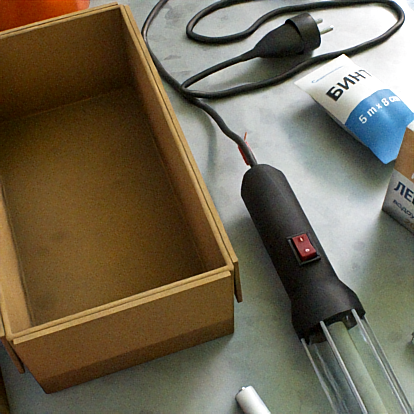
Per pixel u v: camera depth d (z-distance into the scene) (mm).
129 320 423
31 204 569
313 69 653
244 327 511
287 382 487
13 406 481
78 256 541
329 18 692
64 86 609
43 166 590
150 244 546
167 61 663
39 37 556
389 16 693
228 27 687
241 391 470
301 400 480
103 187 577
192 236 547
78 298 521
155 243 546
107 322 416
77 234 552
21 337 403
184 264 536
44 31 553
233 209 568
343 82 593
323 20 691
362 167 589
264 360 497
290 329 509
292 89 640
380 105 577
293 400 480
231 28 686
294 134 610
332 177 584
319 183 581
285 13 697
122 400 482
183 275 530
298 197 573
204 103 622
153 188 575
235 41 676
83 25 562
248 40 676
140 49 531
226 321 486
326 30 650
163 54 668
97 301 520
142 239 549
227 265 427
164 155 565
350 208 567
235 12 699
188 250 542
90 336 422
